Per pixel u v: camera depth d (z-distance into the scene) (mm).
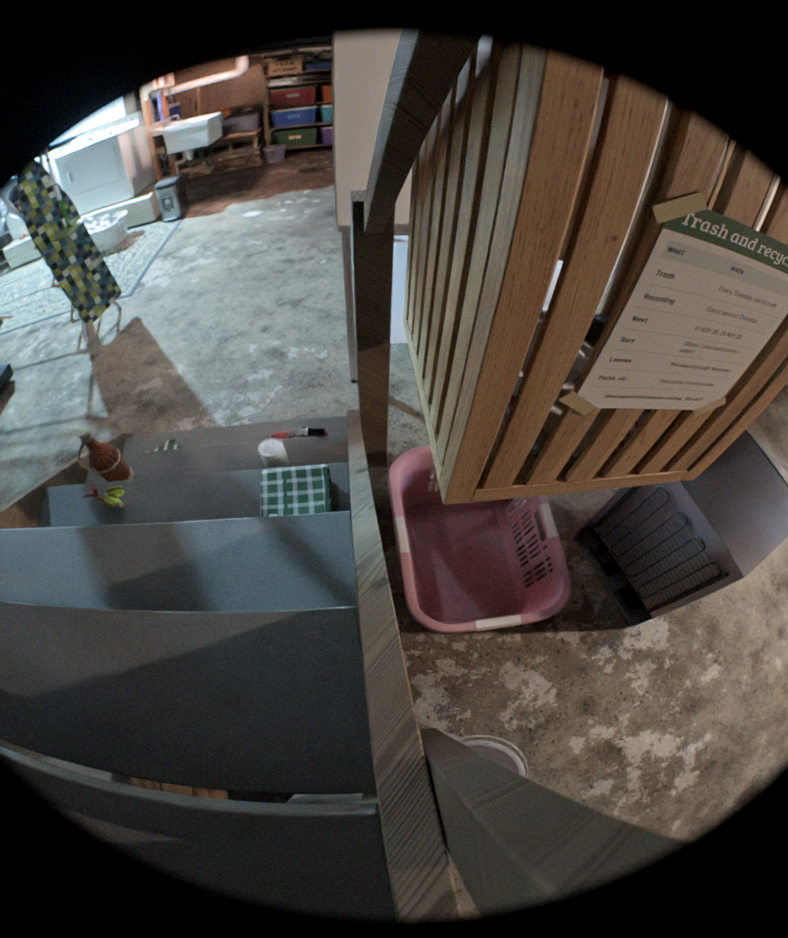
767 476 1026
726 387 435
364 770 415
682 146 172
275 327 2236
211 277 2554
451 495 615
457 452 517
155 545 759
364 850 224
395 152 389
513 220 251
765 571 1527
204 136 2662
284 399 1954
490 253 309
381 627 468
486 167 273
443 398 589
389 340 1168
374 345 1179
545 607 1229
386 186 524
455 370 489
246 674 475
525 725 1241
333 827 237
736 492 992
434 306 554
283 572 746
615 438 524
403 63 199
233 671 476
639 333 354
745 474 1026
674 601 1132
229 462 1315
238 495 1039
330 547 774
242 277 2537
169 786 930
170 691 452
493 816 121
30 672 431
